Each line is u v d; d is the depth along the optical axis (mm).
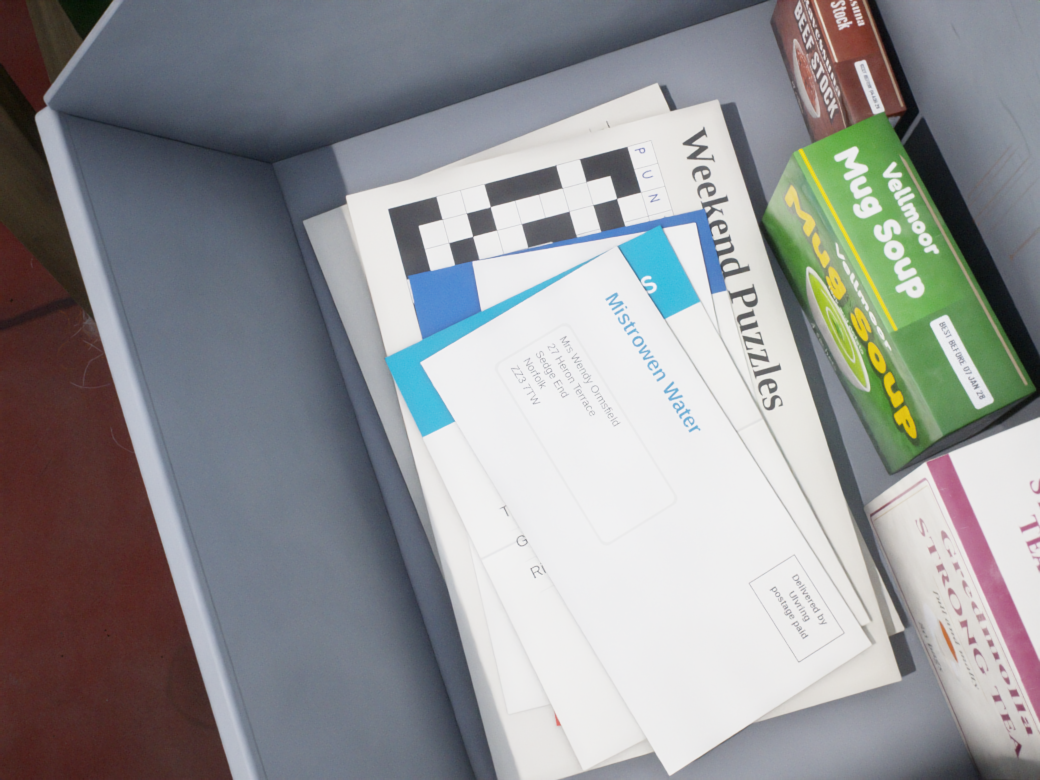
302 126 776
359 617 713
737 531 751
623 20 789
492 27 745
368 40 714
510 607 743
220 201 751
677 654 738
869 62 746
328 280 787
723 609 743
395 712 708
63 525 1343
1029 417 744
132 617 1327
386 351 772
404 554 765
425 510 763
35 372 1371
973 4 659
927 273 696
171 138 738
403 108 797
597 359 768
